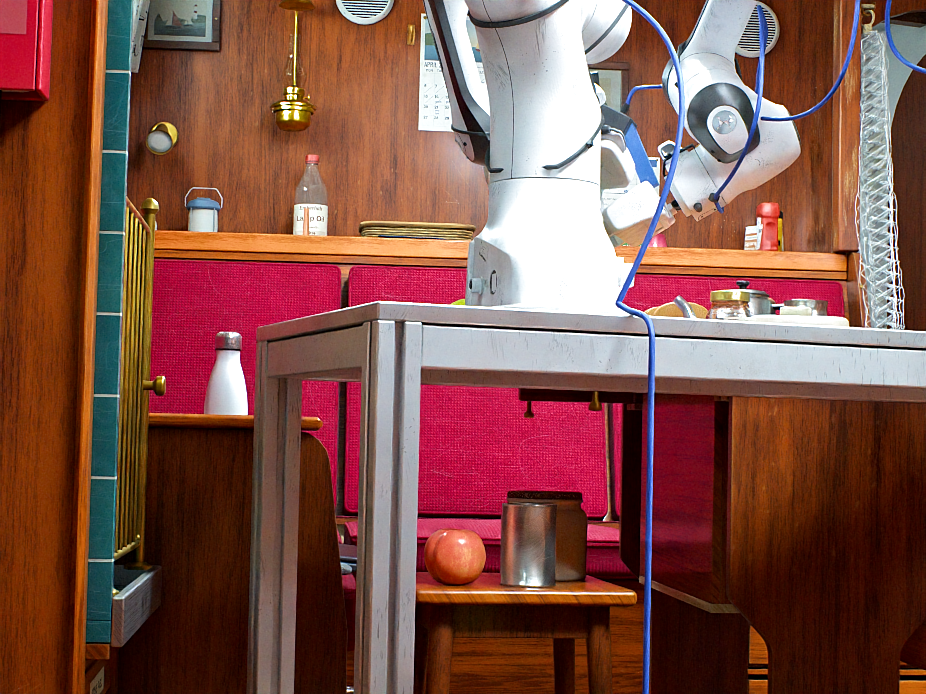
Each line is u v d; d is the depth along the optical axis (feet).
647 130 14.290
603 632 7.456
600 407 7.254
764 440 7.148
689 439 8.077
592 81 6.816
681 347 5.001
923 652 7.505
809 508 7.151
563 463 12.393
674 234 14.263
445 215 14.093
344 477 12.265
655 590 9.579
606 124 7.606
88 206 5.031
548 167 5.369
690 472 8.035
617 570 10.511
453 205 14.103
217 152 13.946
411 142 14.099
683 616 9.586
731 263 13.191
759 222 13.439
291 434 5.724
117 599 5.067
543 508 7.463
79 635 4.969
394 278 12.739
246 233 12.869
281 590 5.692
